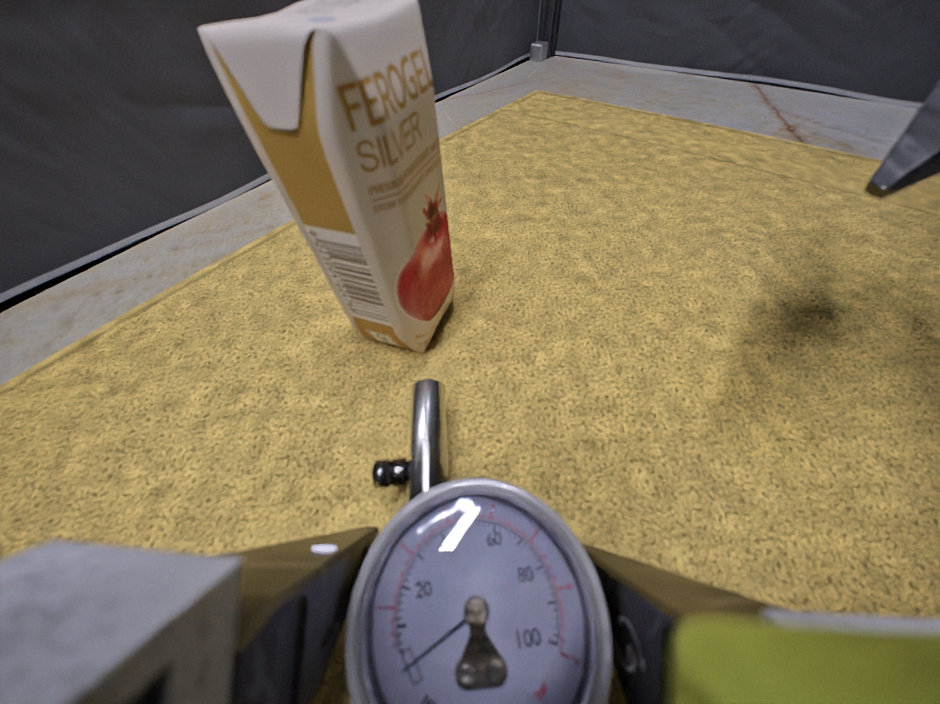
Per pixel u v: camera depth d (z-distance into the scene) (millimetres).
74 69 160
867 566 90
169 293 174
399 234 92
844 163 226
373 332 132
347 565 67
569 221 196
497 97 349
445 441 98
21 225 174
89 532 104
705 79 358
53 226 183
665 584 60
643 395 125
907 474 103
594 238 185
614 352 138
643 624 54
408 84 76
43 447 123
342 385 134
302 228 94
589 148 255
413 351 142
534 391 128
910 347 132
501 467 111
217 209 233
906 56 276
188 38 186
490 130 285
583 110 304
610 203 206
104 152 182
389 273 100
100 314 173
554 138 269
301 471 113
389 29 69
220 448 120
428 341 138
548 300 158
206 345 150
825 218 187
